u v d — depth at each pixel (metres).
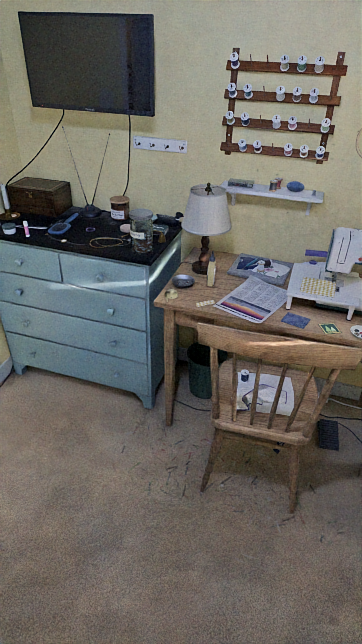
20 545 1.637
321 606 1.486
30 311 2.102
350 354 1.202
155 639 1.396
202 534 1.687
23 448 2.009
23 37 1.681
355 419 2.198
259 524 1.726
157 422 2.157
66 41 1.639
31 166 2.182
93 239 1.873
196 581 1.544
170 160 1.938
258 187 1.831
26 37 1.678
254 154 1.810
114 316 1.945
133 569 1.574
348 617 1.460
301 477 1.911
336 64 1.544
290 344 1.212
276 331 1.624
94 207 2.093
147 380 2.106
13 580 1.534
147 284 1.802
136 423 2.149
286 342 1.210
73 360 2.198
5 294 2.093
